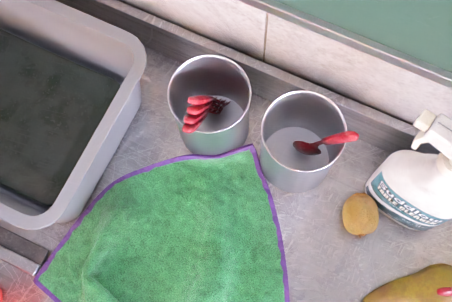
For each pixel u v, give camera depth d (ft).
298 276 2.476
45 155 2.565
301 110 2.458
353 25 1.804
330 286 2.463
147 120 2.684
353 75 2.220
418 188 2.098
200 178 2.583
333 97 2.398
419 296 2.300
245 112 2.240
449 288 2.194
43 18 2.476
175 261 2.480
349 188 2.587
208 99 2.265
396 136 2.427
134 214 2.493
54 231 2.535
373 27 1.764
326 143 2.289
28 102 2.639
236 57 2.453
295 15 1.863
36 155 2.565
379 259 2.495
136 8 2.524
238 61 2.451
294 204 2.567
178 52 2.663
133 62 2.306
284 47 2.264
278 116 2.460
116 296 2.438
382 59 1.863
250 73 2.509
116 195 2.536
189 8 2.324
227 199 2.554
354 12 1.736
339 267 2.486
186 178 2.588
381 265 2.488
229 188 2.574
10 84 2.665
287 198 2.575
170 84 2.281
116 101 2.256
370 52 1.856
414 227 2.446
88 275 2.330
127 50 2.375
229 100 2.707
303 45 2.179
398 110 2.323
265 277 2.461
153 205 2.549
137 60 2.307
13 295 2.456
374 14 1.699
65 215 2.346
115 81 2.620
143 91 2.727
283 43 2.237
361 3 1.678
